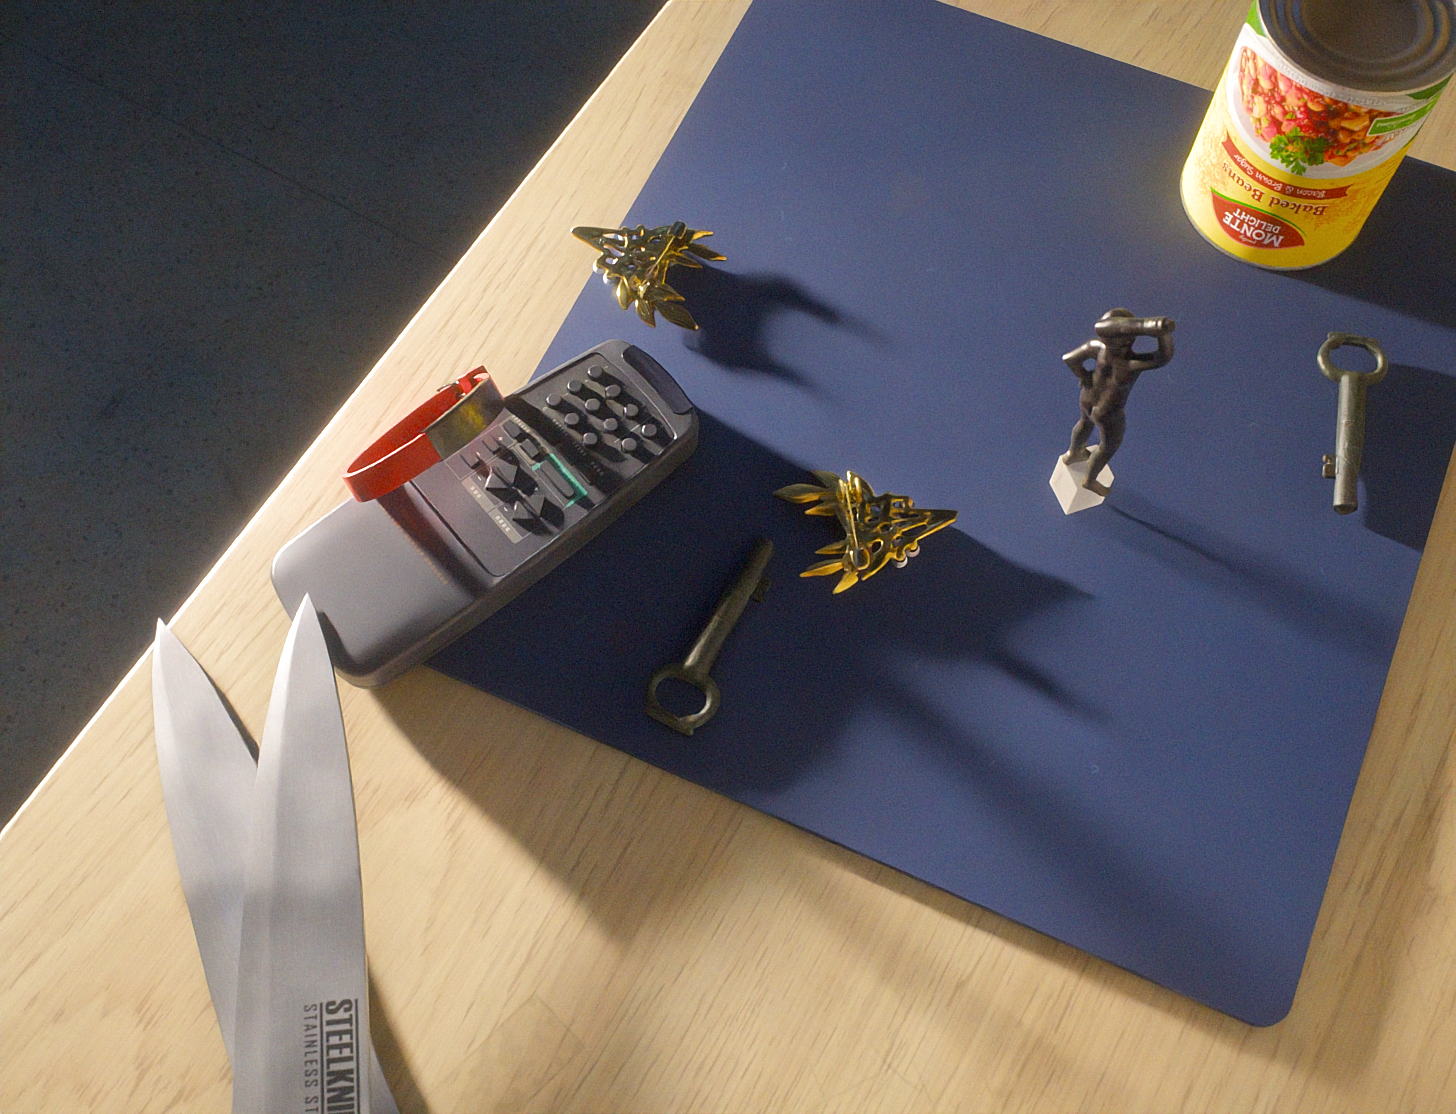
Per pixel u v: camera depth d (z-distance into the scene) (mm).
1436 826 543
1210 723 555
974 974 522
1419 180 657
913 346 622
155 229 1666
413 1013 517
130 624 1473
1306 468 598
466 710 562
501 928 529
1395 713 561
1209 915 526
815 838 542
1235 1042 513
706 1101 505
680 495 594
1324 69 553
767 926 529
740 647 567
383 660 545
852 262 639
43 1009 518
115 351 1601
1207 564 581
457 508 569
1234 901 528
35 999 519
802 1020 516
